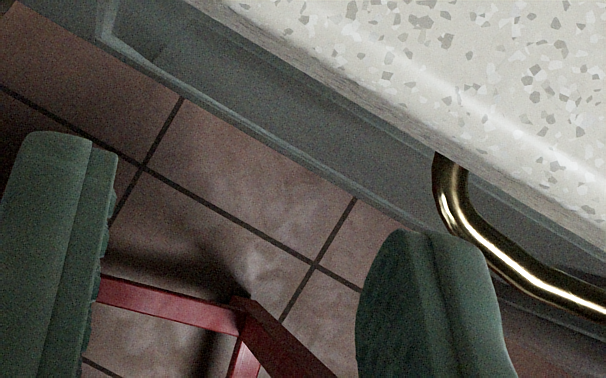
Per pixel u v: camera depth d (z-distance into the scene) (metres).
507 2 0.218
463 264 0.131
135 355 1.152
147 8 0.603
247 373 1.026
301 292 1.150
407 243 0.133
